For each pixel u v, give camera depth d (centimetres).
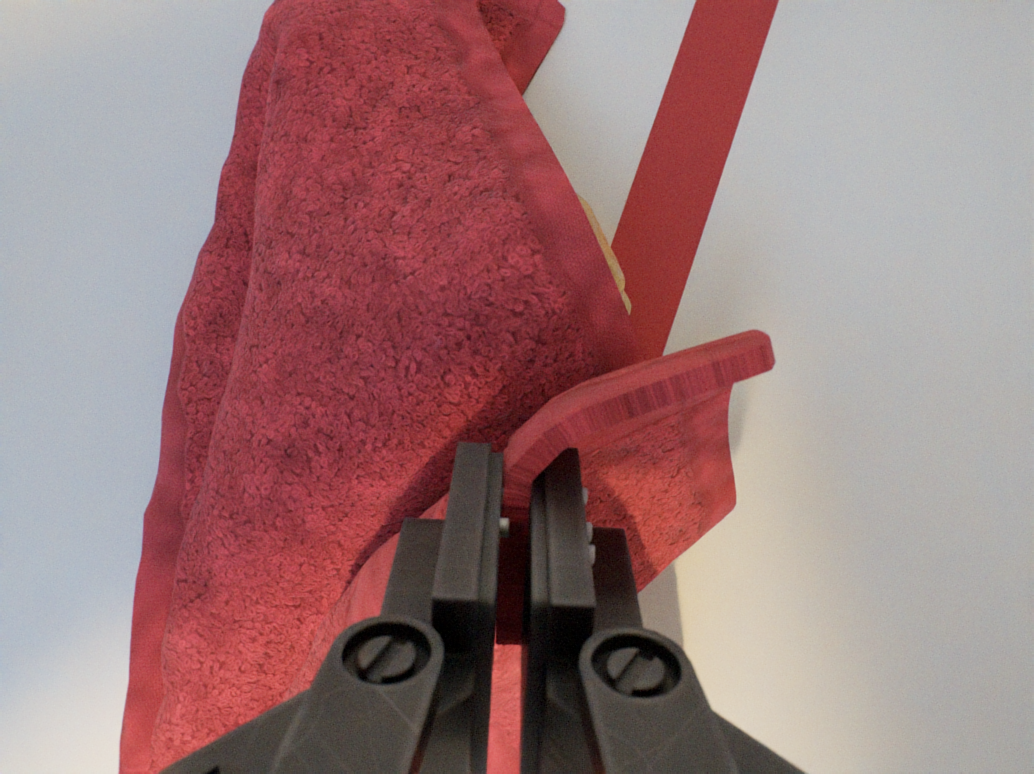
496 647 13.9
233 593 20.6
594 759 7.7
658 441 18.2
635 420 16.5
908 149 27.6
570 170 26.5
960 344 26.8
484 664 9.5
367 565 17.4
